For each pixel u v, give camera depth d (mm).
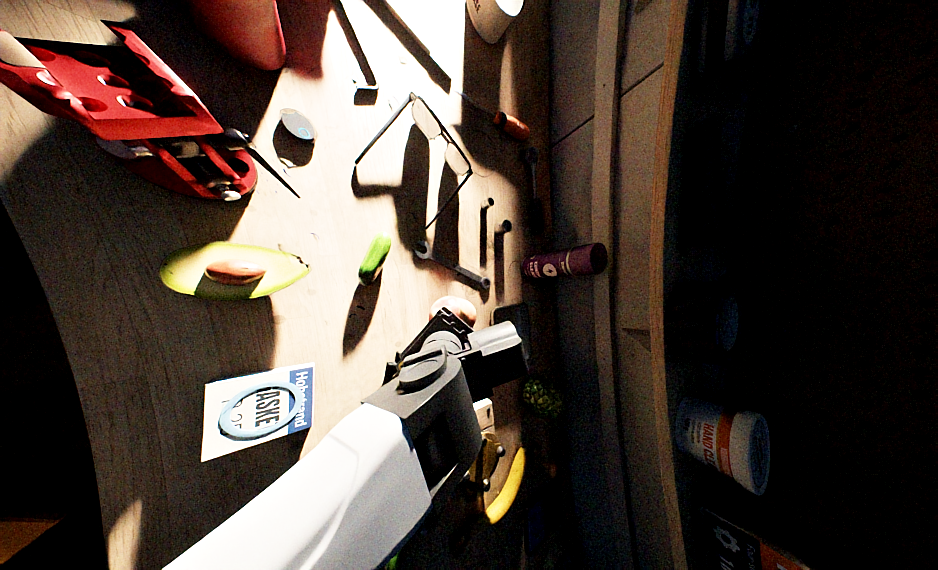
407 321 462
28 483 838
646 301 530
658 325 384
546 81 647
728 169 422
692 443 392
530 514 661
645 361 550
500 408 608
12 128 277
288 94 367
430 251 477
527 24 602
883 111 324
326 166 387
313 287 381
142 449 316
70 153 289
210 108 331
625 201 540
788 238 371
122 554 319
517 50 589
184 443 329
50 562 869
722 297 351
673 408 404
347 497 117
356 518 119
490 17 500
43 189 283
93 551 899
